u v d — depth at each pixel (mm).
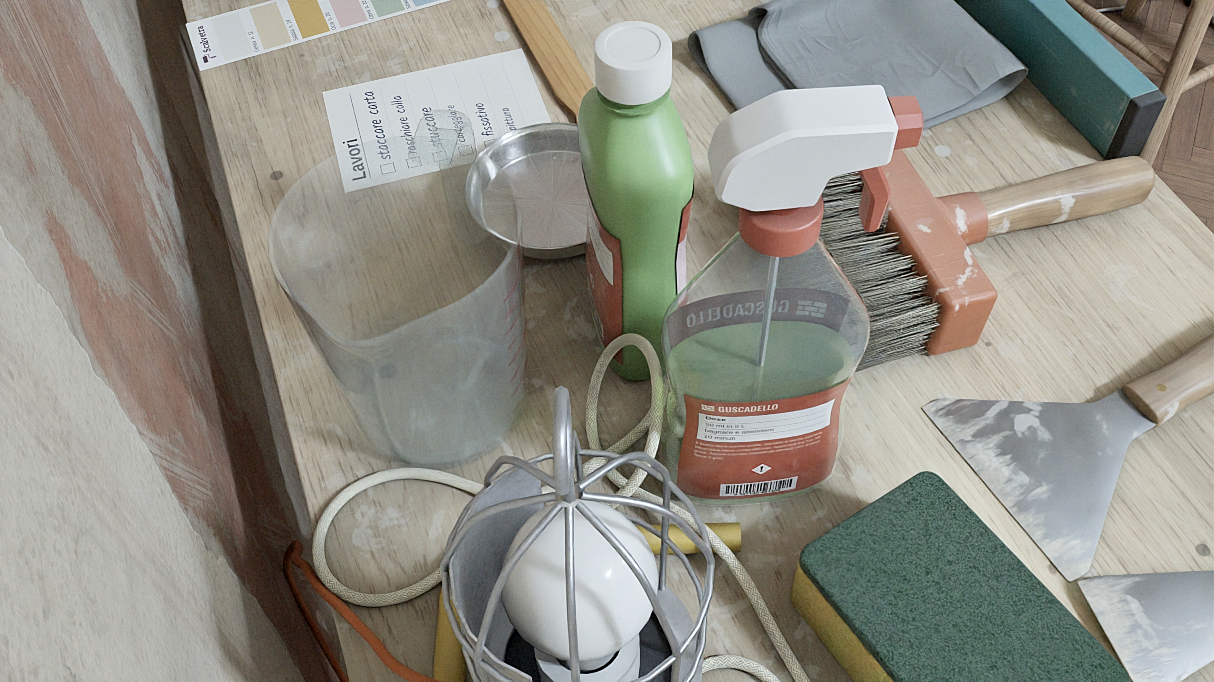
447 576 393
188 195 898
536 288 690
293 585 762
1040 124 761
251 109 797
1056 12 750
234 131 784
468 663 420
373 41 838
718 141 420
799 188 422
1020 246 697
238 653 532
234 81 816
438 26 846
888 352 633
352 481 613
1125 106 705
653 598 353
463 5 860
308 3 867
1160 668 529
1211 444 608
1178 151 1854
